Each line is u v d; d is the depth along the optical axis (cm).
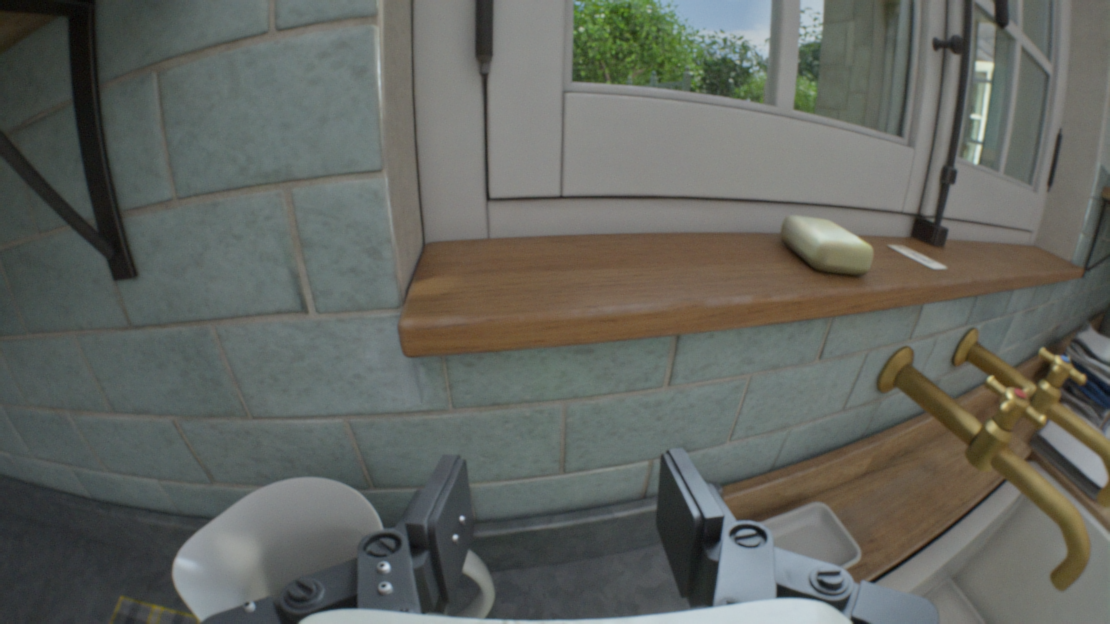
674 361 27.5
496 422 26.8
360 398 24.0
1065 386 44.7
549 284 23.4
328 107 16.5
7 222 12.0
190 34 12.8
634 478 32.6
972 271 30.1
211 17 12.8
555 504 32.2
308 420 24.1
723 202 34.4
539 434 28.1
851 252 25.2
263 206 17.7
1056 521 14.6
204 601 12.3
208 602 12.5
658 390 28.6
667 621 5.1
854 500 37.2
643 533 33.5
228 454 23.9
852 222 38.3
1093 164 34.9
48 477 20.9
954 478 36.6
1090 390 38.1
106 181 13.8
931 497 35.0
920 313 32.5
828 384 33.1
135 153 14.3
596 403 27.8
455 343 20.0
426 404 25.2
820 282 25.0
